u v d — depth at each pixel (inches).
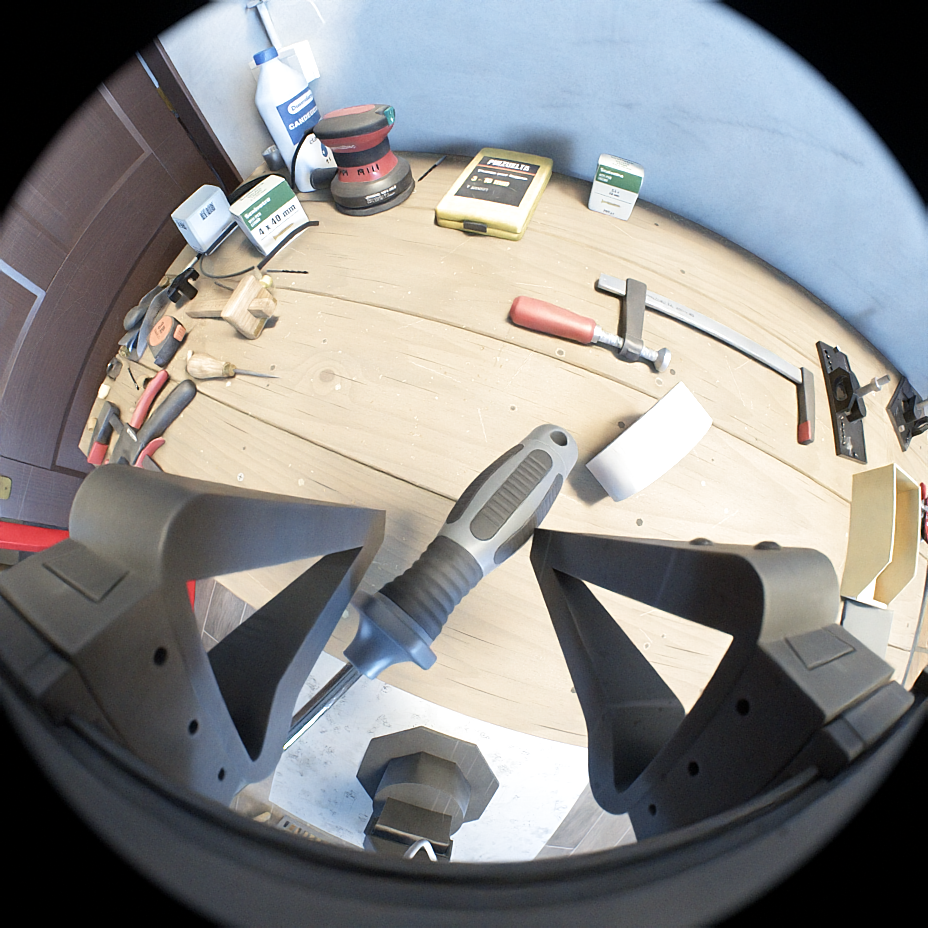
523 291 13.92
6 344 8.50
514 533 3.73
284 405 13.43
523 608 11.23
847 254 10.05
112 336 18.45
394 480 12.45
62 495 15.60
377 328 13.91
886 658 8.23
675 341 13.06
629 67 8.37
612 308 13.53
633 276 13.90
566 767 14.82
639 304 12.72
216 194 13.41
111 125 8.43
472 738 15.67
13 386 9.86
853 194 6.79
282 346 14.11
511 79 11.39
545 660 10.77
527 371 13.06
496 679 10.72
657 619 10.76
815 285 13.77
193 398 13.97
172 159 16.19
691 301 13.50
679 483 11.78
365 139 11.40
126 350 14.13
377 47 10.19
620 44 7.27
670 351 11.98
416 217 15.43
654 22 5.30
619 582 2.15
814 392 11.51
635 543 2.04
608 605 11.04
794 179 8.89
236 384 13.89
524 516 3.79
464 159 16.58
